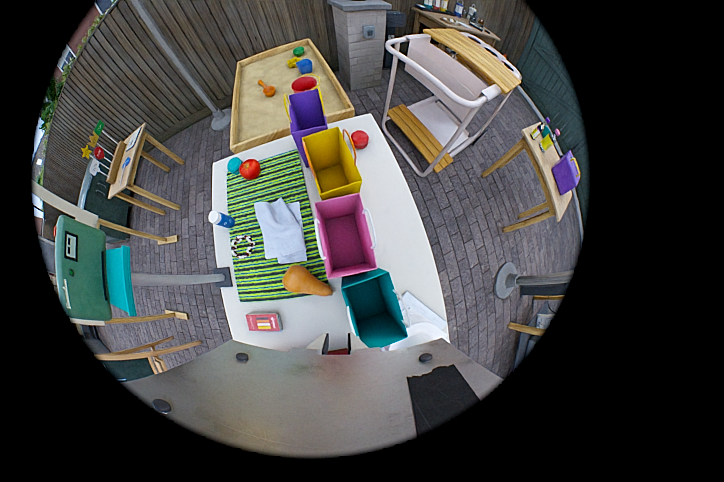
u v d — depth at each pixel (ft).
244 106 3.165
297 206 1.575
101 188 3.722
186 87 4.671
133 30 2.047
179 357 2.662
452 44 1.922
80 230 0.294
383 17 3.039
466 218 3.193
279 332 1.174
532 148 1.522
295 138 1.309
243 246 1.529
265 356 0.190
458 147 3.445
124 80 3.161
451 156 3.408
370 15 2.998
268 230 1.516
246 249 1.513
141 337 2.885
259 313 1.231
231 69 4.772
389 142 4.326
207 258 3.940
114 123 4.185
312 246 1.435
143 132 3.560
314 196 1.620
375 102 4.933
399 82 5.166
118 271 0.361
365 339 0.774
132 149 3.168
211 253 3.978
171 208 4.783
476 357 1.507
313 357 0.195
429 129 3.938
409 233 1.335
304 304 1.258
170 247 4.234
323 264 1.360
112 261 0.383
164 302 3.522
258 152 1.931
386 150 1.671
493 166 2.928
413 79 5.140
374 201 1.503
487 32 2.514
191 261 3.966
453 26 2.592
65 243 0.183
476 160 3.638
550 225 2.004
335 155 1.528
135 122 4.775
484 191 3.286
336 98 2.816
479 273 2.582
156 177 5.546
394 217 1.415
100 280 0.314
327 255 1.065
